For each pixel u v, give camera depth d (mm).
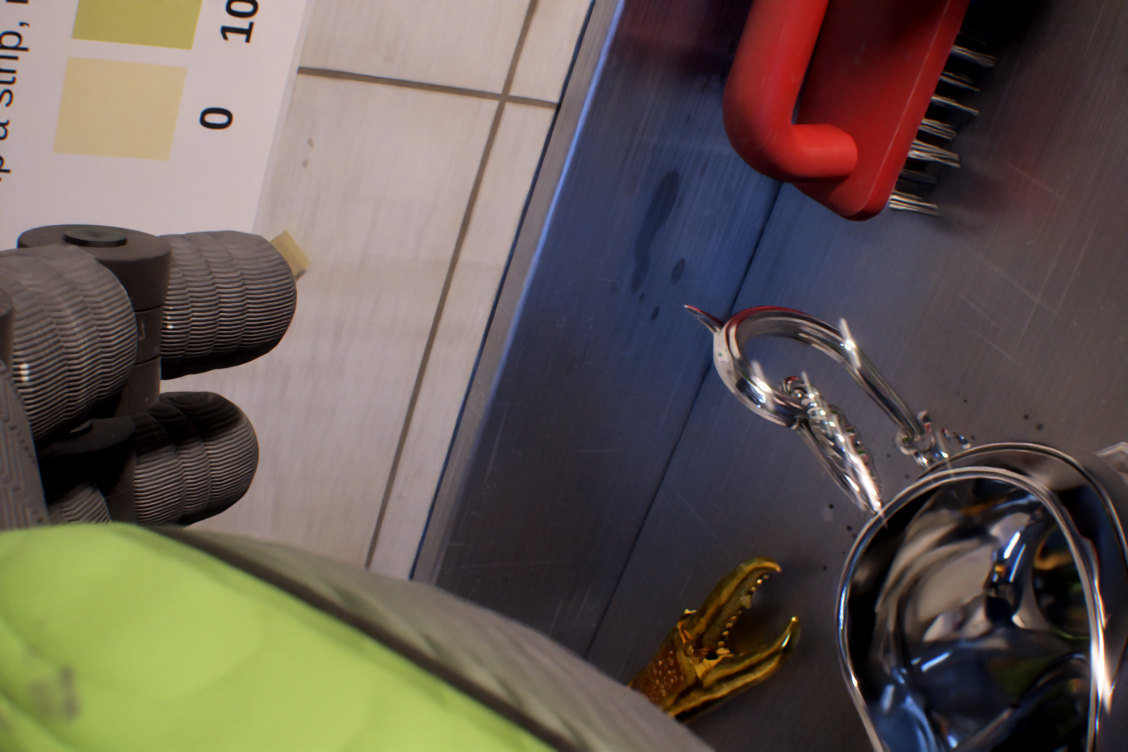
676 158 448
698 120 443
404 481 506
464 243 454
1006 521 342
